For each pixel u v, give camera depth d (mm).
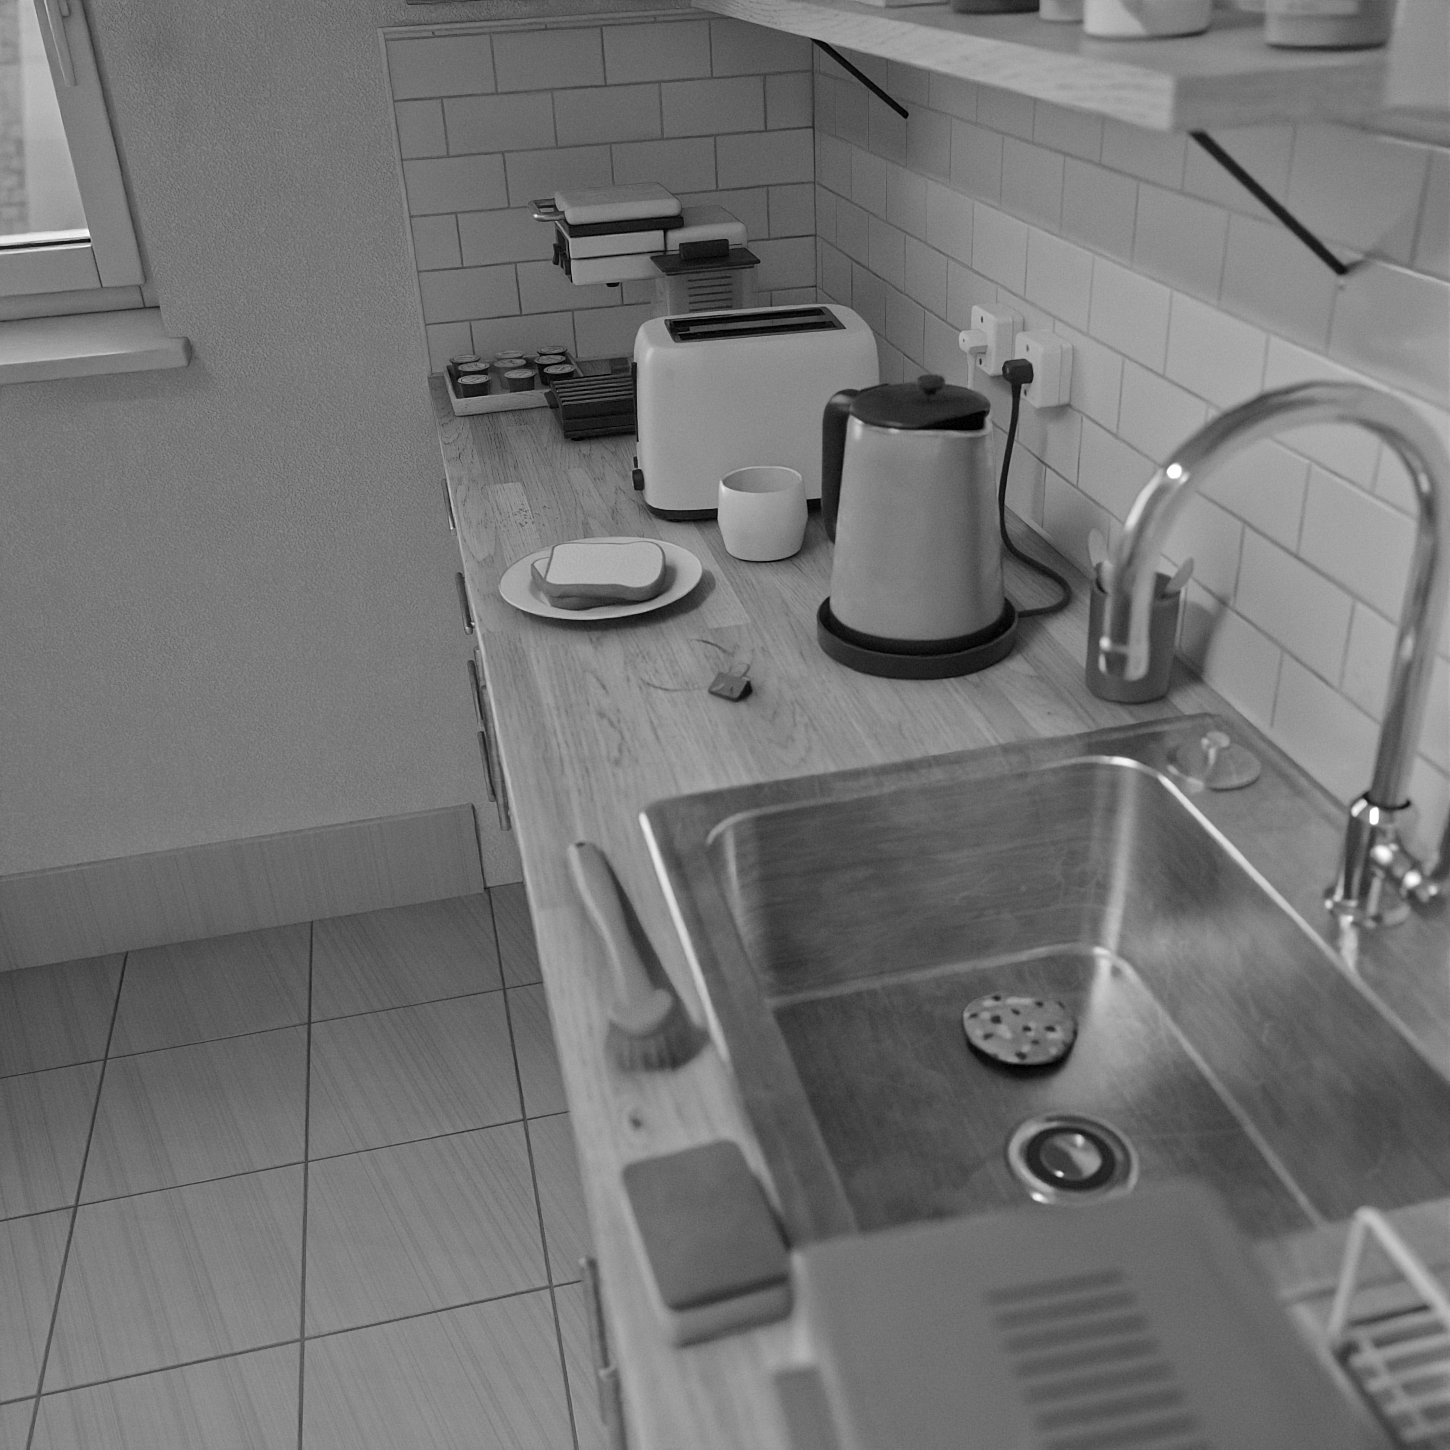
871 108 1908
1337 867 984
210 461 2202
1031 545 1551
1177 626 1317
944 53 1058
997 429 1655
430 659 2426
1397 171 946
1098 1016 1164
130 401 2138
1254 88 777
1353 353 1017
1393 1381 656
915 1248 551
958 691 1279
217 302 2103
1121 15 932
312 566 2311
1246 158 1107
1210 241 1172
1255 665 1199
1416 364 955
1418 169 926
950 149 1669
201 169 2021
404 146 2056
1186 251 1209
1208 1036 1104
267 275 2101
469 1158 2081
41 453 2144
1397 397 809
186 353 2073
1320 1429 480
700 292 1855
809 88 2139
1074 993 1189
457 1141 2111
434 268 2139
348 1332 1836
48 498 2175
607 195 1840
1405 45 475
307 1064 2268
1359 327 1006
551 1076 2219
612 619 1437
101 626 2280
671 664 1348
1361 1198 936
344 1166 2078
